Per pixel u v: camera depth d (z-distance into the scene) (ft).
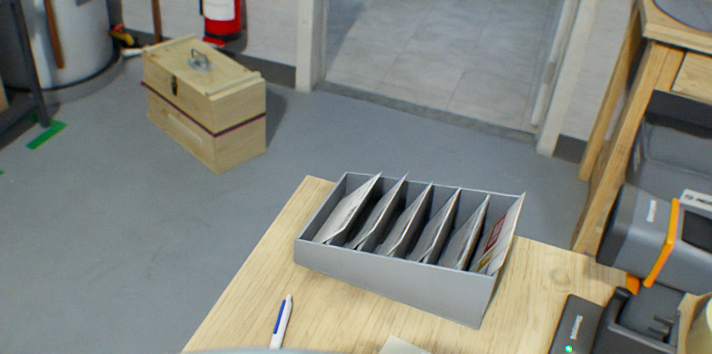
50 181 6.327
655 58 4.553
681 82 4.546
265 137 6.875
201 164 6.734
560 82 6.726
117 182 6.394
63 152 6.739
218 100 6.086
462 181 6.811
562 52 6.812
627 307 1.716
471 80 8.689
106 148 6.850
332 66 8.715
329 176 6.720
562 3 7.516
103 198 6.178
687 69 4.471
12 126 7.075
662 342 1.660
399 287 1.937
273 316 1.898
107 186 6.331
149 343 4.838
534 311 1.978
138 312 5.076
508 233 1.881
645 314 1.661
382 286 1.967
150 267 5.489
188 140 6.797
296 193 2.374
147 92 7.094
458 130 7.626
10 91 6.996
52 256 5.490
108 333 4.877
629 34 5.841
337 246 2.086
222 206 6.214
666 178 5.372
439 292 1.876
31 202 6.045
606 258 1.558
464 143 7.408
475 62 9.153
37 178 6.350
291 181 6.607
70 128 7.115
